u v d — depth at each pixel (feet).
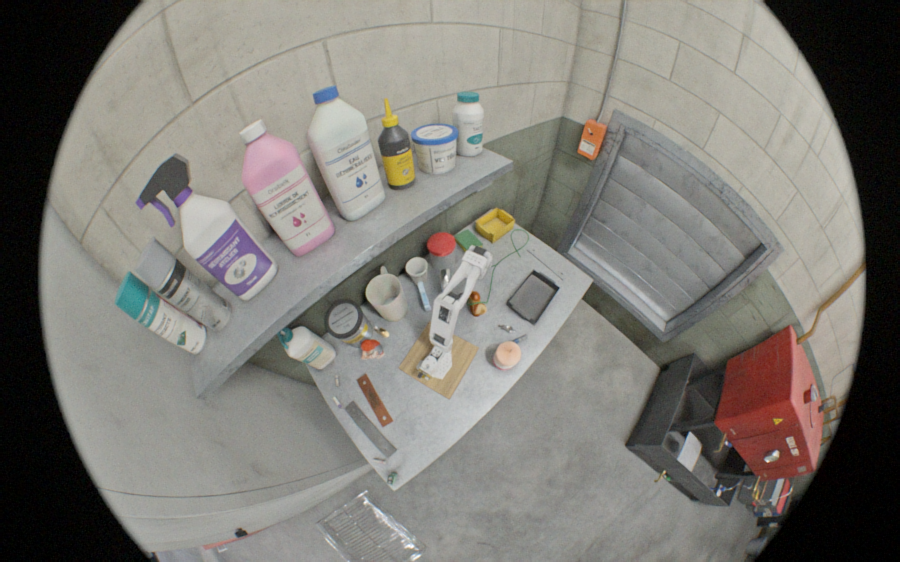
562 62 2.146
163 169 0.361
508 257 2.892
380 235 1.243
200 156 0.649
